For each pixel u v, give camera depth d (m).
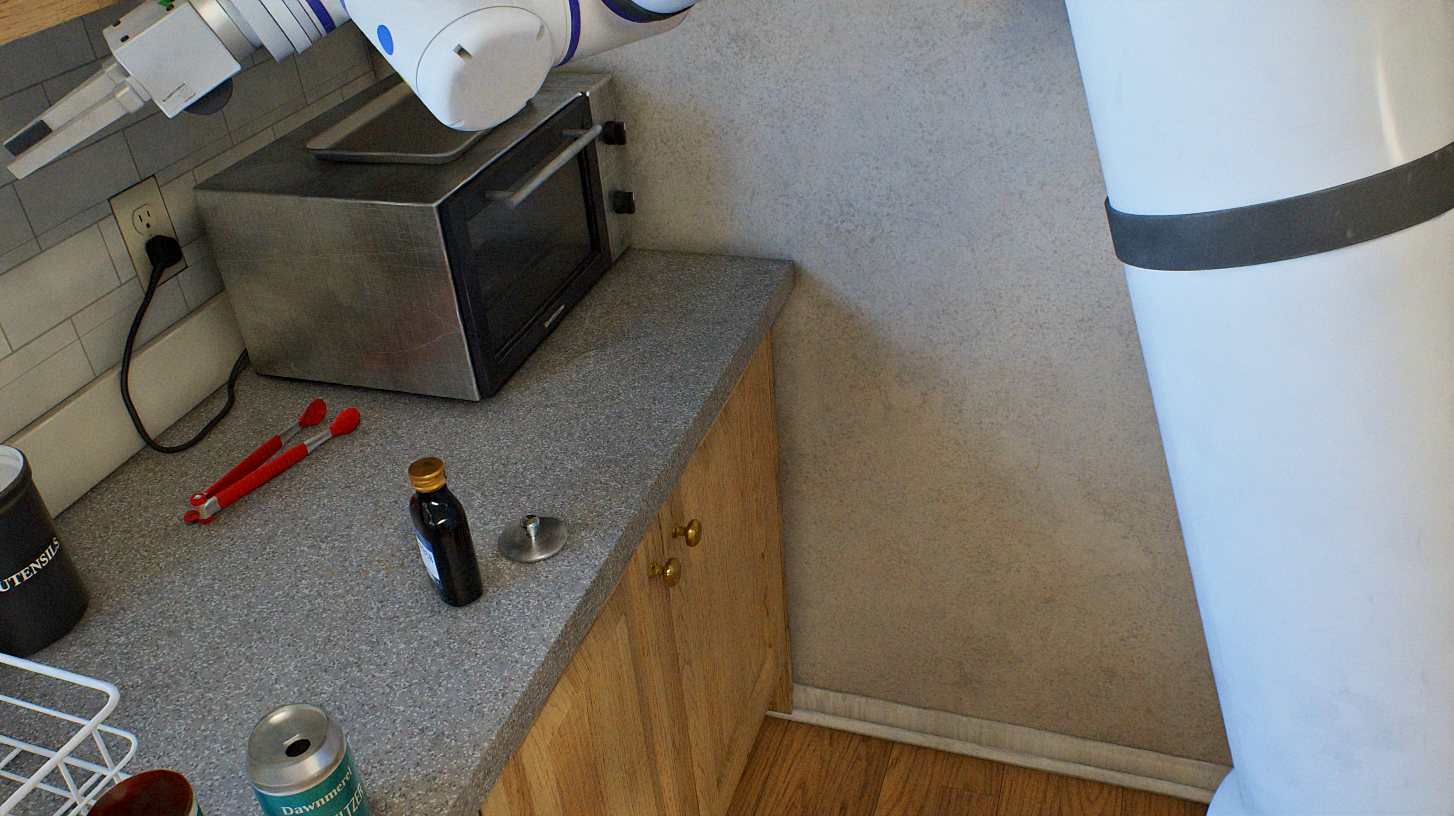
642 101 1.573
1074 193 1.451
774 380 1.751
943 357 1.637
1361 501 0.395
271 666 1.025
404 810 0.883
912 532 1.824
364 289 1.303
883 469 1.776
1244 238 0.375
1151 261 0.406
